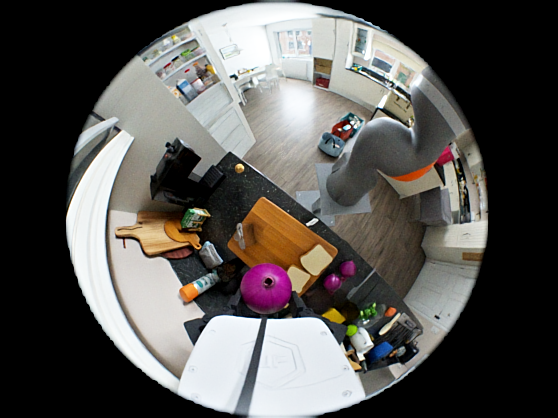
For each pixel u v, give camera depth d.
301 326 0.052
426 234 0.810
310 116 1.576
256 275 0.114
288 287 0.111
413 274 0.794
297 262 0.384
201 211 0.481
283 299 0.099
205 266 0.451
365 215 1.193
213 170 0.519
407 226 1.007
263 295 0.095
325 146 1.283
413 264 0.843
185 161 0.291
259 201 0.445
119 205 0.154
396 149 0.131
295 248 0.394
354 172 0.310
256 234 0.425
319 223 0.428
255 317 0.368
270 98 1.866
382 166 0.194
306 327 0.050
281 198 0.469
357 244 1.157
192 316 0.196
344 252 0.391
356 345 0.176
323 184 0.548
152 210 0.355
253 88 2.157
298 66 1.452
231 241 0.438
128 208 0.209
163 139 0.230
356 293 0.343
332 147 1.206
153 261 0.232
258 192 0.491
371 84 0.735
